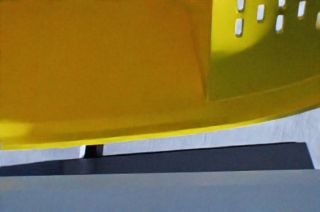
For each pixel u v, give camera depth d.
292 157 0.455
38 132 0.326
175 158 0.452
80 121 0.329
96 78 0.341
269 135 0.458
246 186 0.147
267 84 0.332
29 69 0.343
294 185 0.147
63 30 0.356
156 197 0.146
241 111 0.332
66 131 0.328
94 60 0.347
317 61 0.327
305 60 0.326
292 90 0.333
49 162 0.449
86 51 0.349
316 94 0.330
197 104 0.334
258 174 0.151
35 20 0.358
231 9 0.304
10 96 0.334
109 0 0.366
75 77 0.341
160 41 0.353
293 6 0.307
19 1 0.364
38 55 0.347
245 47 0.317
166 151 0.456
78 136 0.326
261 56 0.321
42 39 0.352
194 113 0.332
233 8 0.304
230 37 0.313
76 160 0.448
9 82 0.338
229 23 0.308
